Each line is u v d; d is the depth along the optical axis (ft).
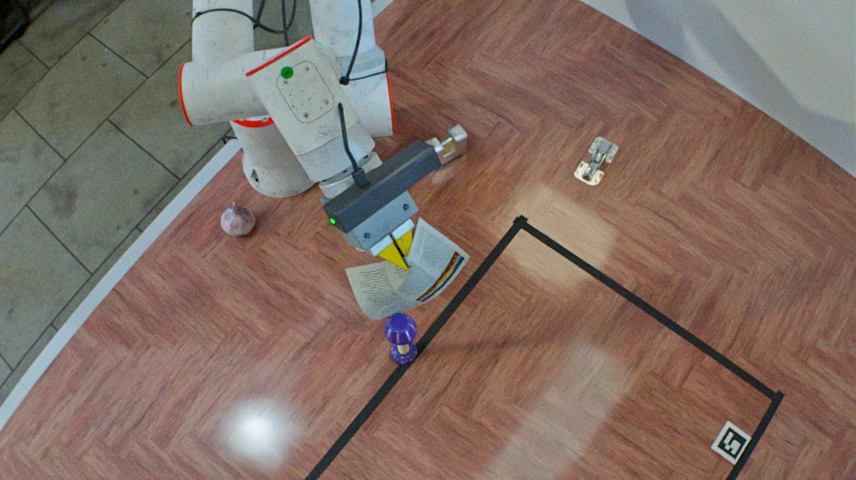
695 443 3.427
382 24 4.411
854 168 3.967
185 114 2.530
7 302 6.232
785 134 4.130
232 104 2.531
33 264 6.387
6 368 5.977
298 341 3.633
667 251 3.826
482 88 4.221
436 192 3.955
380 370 3.579
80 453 3.381
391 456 3.415
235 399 3.514
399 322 3.109
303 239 3.848
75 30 7.525
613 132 4.111
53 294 6.270
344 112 2.300
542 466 3.396
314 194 3.950
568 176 3.997
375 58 3.358
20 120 7.047
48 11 7.682
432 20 4.424
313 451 3.420
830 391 3.513
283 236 3.854
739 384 3.540
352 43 3.280
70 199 6.656
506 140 4.083
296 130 2.269
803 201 3.952
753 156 4.063
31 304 6.228
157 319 3.671
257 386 3.541
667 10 4.059
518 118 4.141
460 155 4.045
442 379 3.562
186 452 3.405
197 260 3.800
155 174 6.753
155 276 3.764
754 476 3.352
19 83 7.253
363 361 3.596
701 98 4.216
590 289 3.743
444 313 3.692
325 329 3.658
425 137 4.089
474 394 3.533
